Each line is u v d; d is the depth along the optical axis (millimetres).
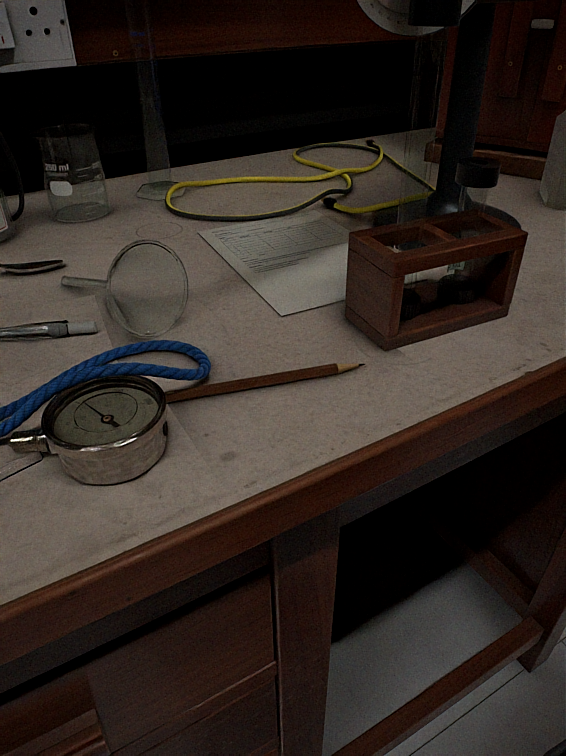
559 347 406
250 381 366
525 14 663
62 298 481
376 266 384
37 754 327
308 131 941
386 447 324
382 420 342
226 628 387
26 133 707
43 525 278
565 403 496
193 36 695
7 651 249
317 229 601
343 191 679
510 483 978
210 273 517
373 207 610
